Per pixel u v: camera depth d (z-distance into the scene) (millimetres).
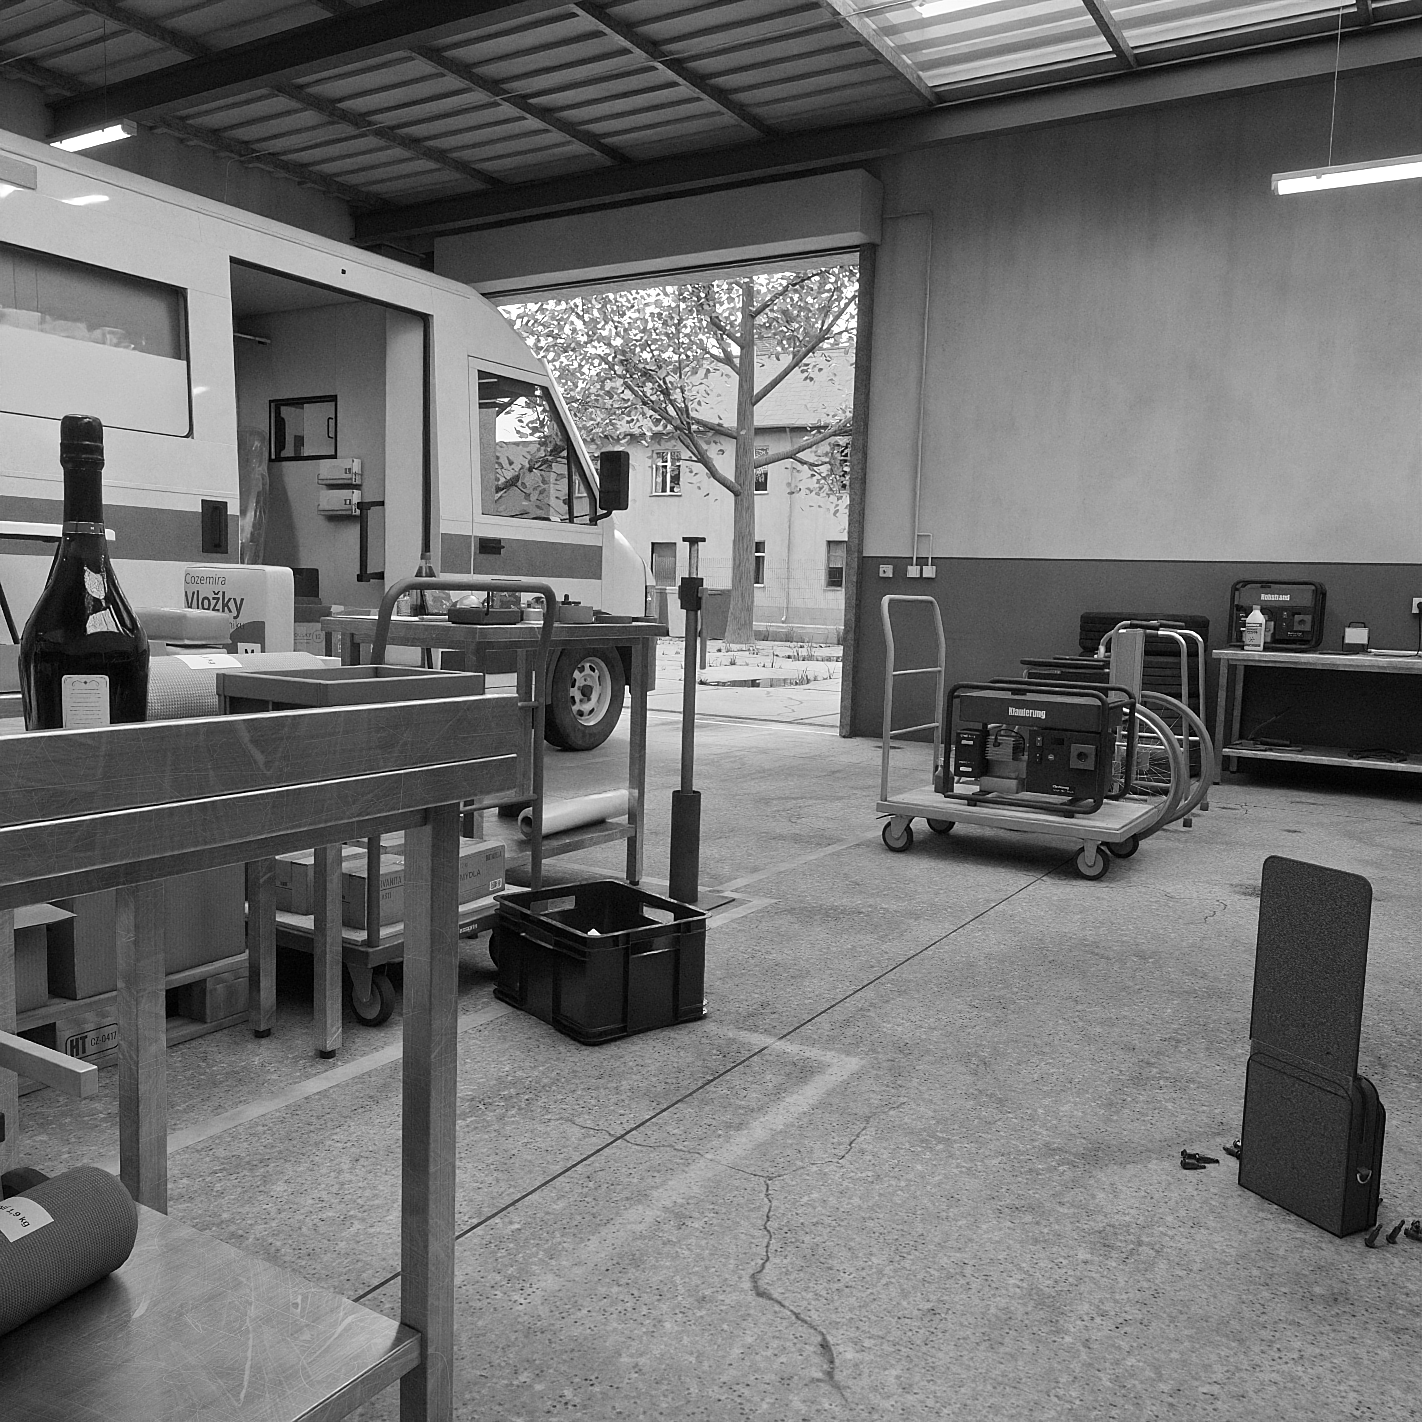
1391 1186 2095
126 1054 1500
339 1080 2396
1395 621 6861
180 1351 1219
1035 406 7819
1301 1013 1968
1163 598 7494
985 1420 1464
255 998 2594
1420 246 6680
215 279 4908
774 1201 1975
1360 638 6841
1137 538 7549
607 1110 2299
